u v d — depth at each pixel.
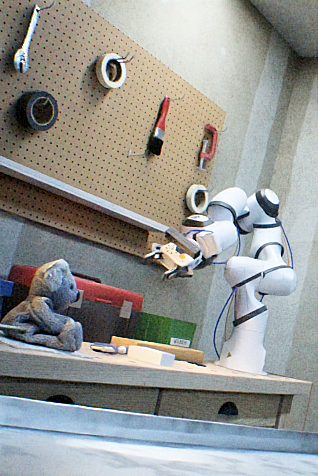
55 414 0.430
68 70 1.850
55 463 0.346
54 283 1.322
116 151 2.088
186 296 2.586
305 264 2.894
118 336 1.928
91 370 1.307
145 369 1.466
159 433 0.483
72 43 1.846
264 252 2.240
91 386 1.387
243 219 2.368
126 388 1.495
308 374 2.774
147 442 0.469
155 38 2.205
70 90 1.870
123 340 1.743
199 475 0.402
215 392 1.849
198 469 0.419
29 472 0.315
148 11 2.150
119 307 1.909
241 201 2.277
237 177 2.805
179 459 0.436
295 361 2.813
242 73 2.725
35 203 1.815
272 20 2.835
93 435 0.447
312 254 2.890
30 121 1.701
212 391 1.834
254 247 2.260
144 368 1.463
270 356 2.869
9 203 1.731
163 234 2.368
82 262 2.049
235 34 2.635
